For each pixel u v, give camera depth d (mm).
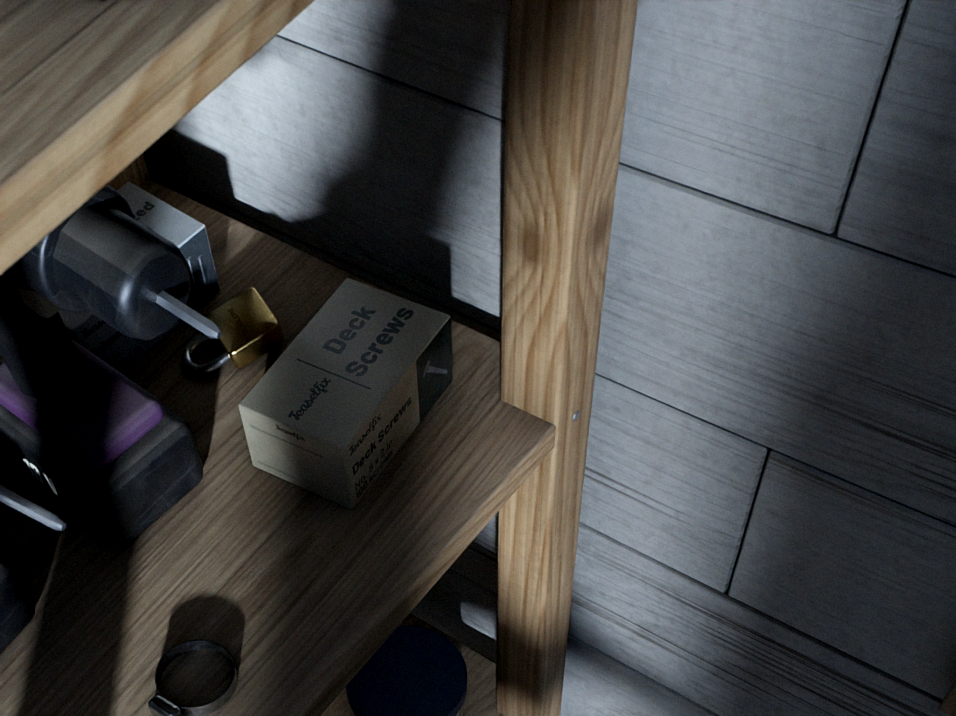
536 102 549
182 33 341
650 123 594
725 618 832
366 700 954
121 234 504
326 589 660
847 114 531
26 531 708
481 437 701
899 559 693
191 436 675
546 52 528
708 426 712
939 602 698
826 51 519
